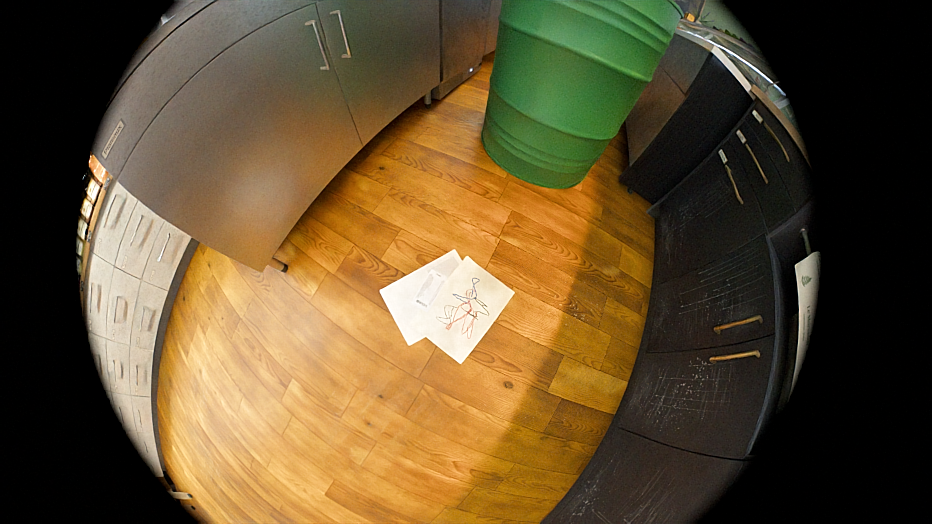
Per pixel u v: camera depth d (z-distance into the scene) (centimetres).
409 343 64.9
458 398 58.6
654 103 60.8
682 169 58.4
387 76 64.0
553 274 73.8
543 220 82.0
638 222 83.5
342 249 76.5
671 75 44.0
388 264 74.6
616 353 62.1
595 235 80.1
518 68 51.2
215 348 57.4
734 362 15.8
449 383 60.4
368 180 88.5
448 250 76.8
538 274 73.8
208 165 27.4
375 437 52.3
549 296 70.9
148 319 38.1
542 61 43.7
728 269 28.2
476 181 88.4
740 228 25.1
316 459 46.1
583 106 49.5
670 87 45.3
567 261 75.7
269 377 56.8
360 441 51.3
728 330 22.1
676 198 62.8
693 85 29.4
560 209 84.2
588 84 42.4
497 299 70.5
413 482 45.8
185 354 52.2
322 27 31.1
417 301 69.9
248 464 37.1
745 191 22.7
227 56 16.6
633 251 77.6
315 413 53.8
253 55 22.1
